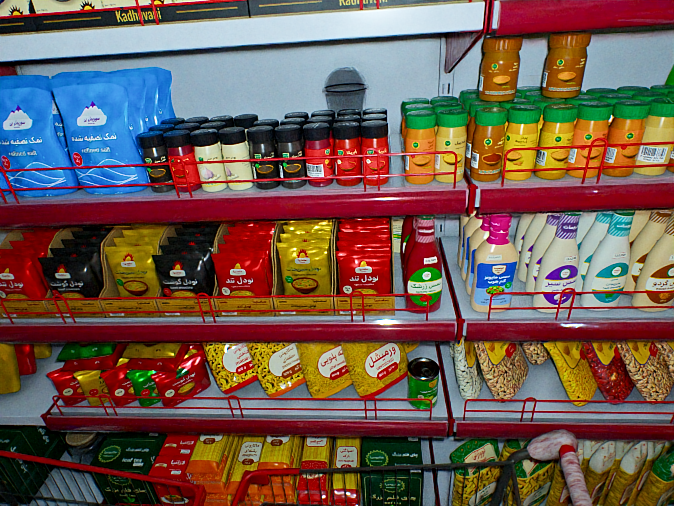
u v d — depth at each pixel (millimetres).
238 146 759
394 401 1079
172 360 1045
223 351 1105
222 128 799
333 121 832
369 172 758
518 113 698
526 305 904
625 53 937
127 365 1056
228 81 1021
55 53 670
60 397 1113
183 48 655
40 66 1034
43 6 659
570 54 715
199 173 786
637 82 963
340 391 1117
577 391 1000
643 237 851
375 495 1214
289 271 923
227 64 1003
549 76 746
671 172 737
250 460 1320
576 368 1007
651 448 1116
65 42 661
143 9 647
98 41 657
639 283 848
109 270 970
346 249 899
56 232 1028
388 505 1233
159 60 1009
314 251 911
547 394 1067
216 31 640
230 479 1280
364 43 962
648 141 710
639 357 1006
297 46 974
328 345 1076
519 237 980
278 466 1207
